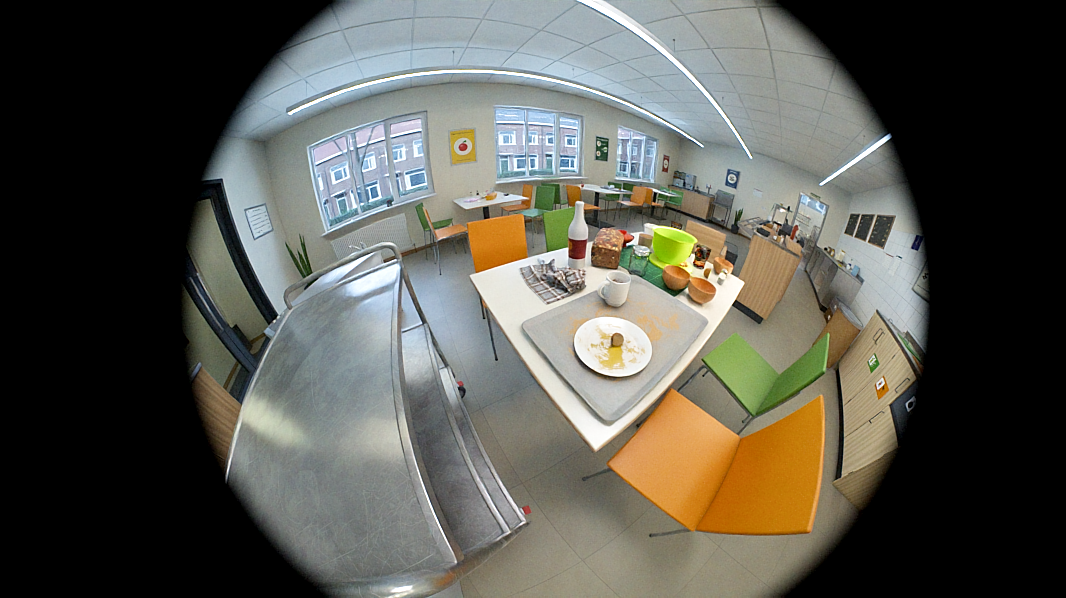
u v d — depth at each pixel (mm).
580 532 563
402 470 163
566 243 1641
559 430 1017
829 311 1501
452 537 116
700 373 1257
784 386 489
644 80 1811
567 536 549
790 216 3172
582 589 312
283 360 231
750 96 1065
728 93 1284
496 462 851
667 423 604
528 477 798
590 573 381
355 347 315
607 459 870
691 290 697
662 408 656
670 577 284
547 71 1866
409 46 668
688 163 5372
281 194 1031
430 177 2641
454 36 760
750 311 1707
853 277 1065
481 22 651
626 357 508
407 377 614
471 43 951
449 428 492
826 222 2180
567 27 834
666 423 605
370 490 126
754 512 173
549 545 511
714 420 575
